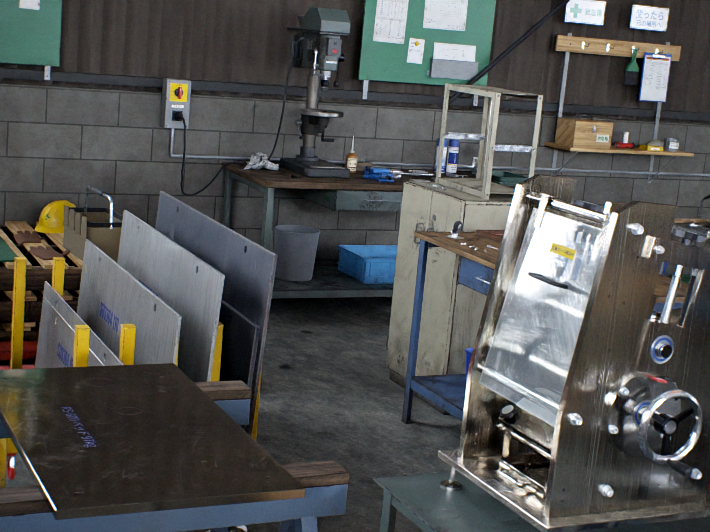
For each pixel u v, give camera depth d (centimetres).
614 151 839.6
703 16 899.4
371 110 791.2
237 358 444.3
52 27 696.6
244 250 450.3
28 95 699.3
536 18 840.6
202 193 755.0
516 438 301.7
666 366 274.8
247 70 761.5
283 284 721.9
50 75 703.5
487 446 306.0
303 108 734.8
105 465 295.6
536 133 564.6
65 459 297.0
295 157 775.9
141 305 452.6
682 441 282.7
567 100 865.2
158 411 337.7
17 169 705.3
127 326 420.6
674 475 283.8
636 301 268.5
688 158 907.2
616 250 263.3
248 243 446.9
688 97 910.5
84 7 712.5
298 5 768.5
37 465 291.7
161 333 429.8
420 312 547.6
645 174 891.2
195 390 358.9
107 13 718.8
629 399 271.8
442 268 565.0
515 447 302.2
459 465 298.7
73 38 714.5
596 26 860.9
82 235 602.7
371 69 784.8
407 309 595.1
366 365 638.7
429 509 293.1
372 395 588.9
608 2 863.9
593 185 876.4
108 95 718.3
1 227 690.7
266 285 429.4
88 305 518.3
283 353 646.7
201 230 492.3
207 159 751.8
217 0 745.8
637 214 263.7
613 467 275.6
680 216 915.4
